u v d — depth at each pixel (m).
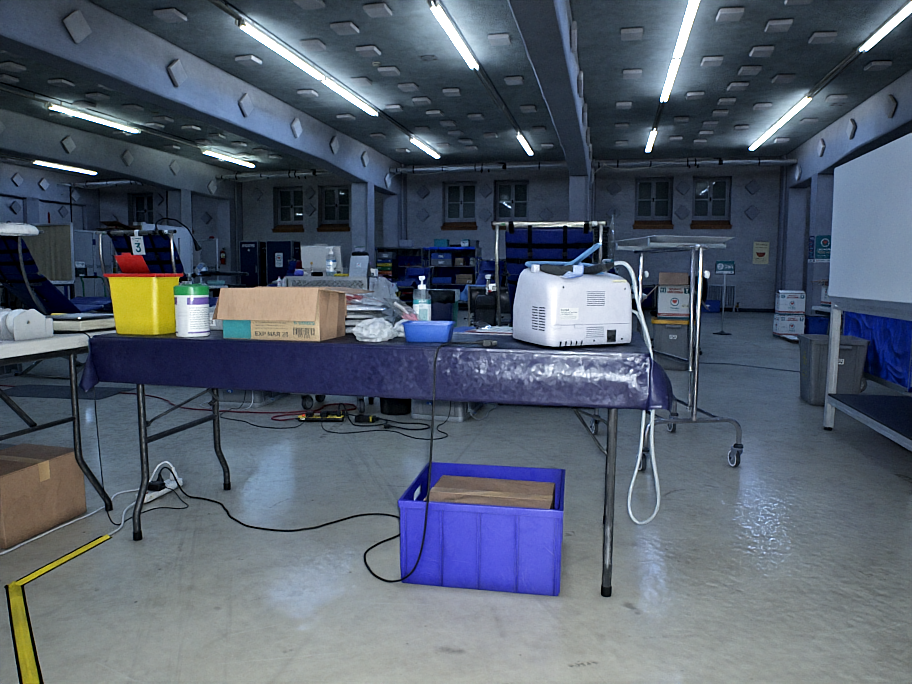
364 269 4.411
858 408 3.439
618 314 1.892
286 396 4.947
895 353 4.250
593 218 17.595
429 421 4.147
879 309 3.177
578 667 1.531
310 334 1.987
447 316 7.155
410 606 1.821
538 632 1.688
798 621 1.723
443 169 17.369
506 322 6.391
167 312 2.181
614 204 17.721
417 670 1.518
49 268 9.261
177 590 1.884
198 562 2.076
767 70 9.705
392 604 1.831
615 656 1.576
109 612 1.744
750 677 1.479
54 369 6.195
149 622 1.701
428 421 4.147
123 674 1.468
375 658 1.564
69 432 3.741
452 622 1.737
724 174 17.010
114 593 1.852
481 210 18.554
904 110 9.601
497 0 7.384
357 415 4.133
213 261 14.809
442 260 17.042
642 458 3.077
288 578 1.980
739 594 1.882
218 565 2.058
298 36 8.532
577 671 1.515
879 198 3.158
